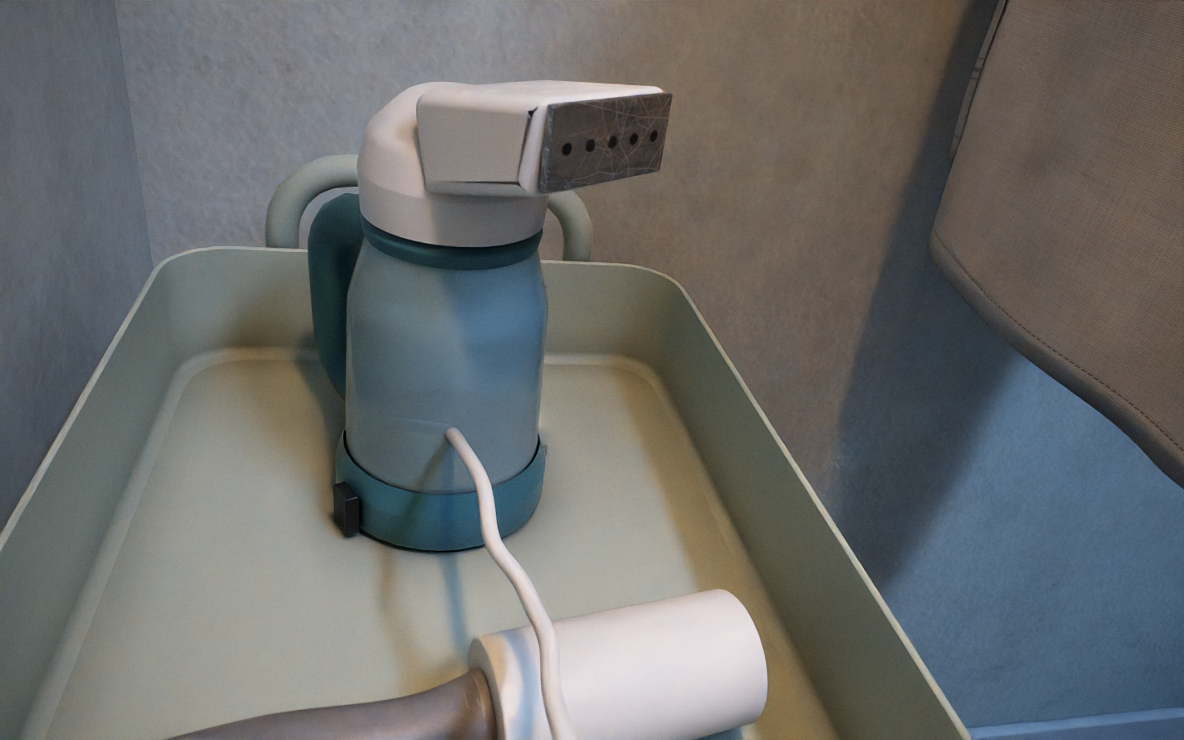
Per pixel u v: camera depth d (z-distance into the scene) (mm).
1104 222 458
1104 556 965
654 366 569
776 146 627
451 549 398
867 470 819
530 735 279
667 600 329
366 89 550
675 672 301
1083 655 1062
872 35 597
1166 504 938
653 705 296
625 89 297
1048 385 808
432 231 330
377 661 343
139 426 424
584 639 300
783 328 713
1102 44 452
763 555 405
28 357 386
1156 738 1178
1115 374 462
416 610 369
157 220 567
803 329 718
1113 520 934
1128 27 436
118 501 393
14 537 285
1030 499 888
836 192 656
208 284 496
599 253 643
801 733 341
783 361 731
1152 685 1133
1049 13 489
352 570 384
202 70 525
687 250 657
